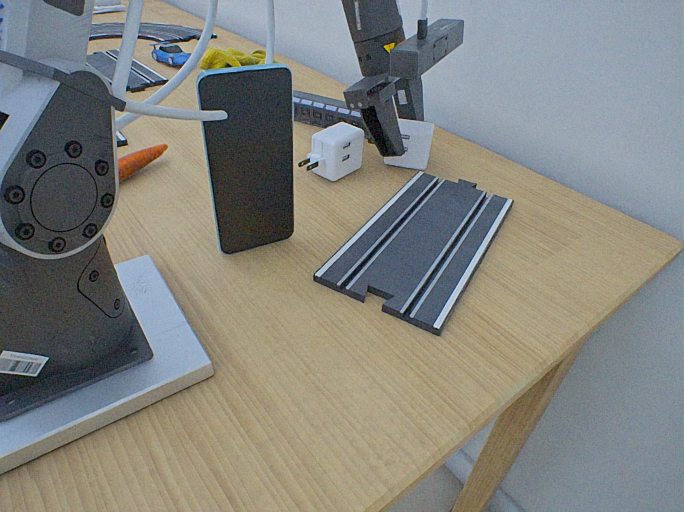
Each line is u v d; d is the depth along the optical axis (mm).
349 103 474
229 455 260
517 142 600
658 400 569
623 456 640
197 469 252
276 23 943
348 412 286
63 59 203
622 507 672
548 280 401
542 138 570
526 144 591
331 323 346
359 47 483
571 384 669
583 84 508
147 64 832
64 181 206
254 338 330
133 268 358
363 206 481
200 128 617
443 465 1004
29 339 249
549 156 571
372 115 513
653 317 538
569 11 492
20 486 238
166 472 250
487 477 760
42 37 196
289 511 237
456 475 983
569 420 696
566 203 511
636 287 405
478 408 294
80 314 255
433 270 391
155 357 291
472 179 544
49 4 194
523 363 325
